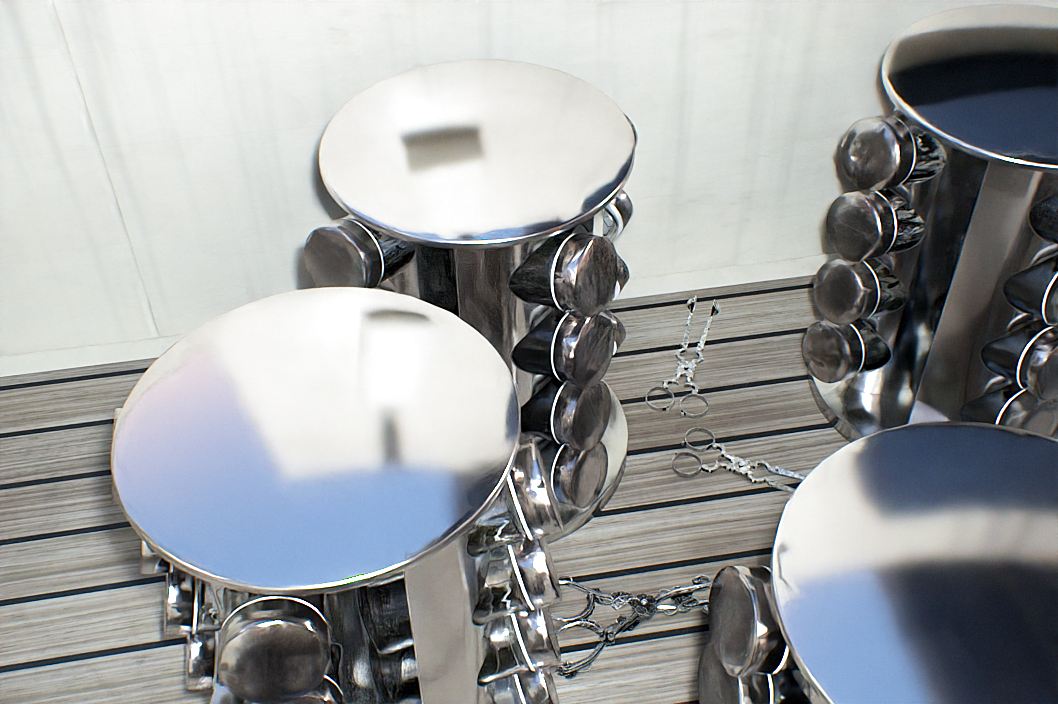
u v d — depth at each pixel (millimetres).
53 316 947
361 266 664
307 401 539
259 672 496
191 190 888
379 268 673
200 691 743
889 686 442
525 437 762
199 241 921
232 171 883
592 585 793
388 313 588
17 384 932
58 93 818
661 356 944
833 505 501
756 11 865
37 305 937
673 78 892
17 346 961
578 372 693
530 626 617
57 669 755
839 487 509
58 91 817
